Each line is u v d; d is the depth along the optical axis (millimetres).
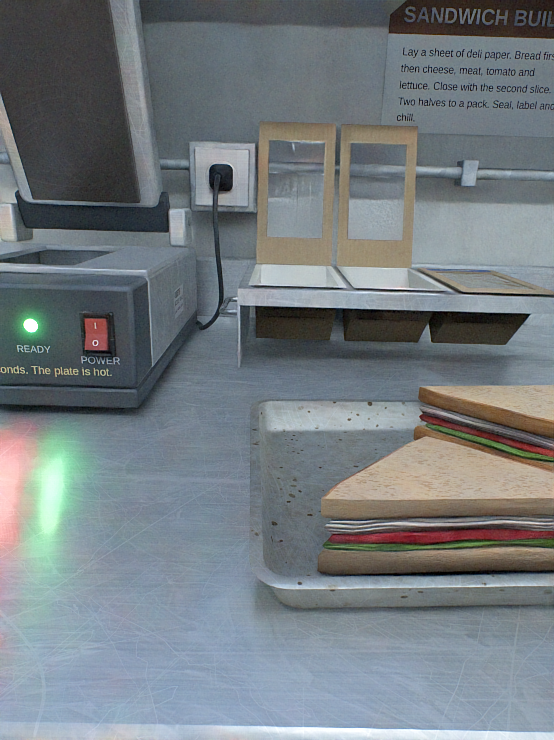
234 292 889
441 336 719
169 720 208
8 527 323
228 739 204
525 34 807
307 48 815
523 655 243
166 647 241
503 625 260
